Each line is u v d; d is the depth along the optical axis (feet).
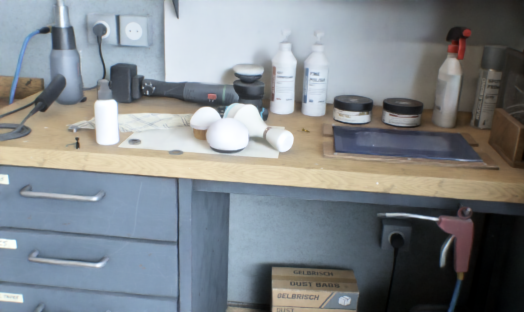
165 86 4.891
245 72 4.691
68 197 3.699
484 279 5.569
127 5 5.267
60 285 4.095
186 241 3.882
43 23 5.415
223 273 5.630
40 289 4.128
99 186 3.791
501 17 4.840
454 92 4.459
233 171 3.581
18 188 3.867
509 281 5.505
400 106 4.461
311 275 5.621
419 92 5.131
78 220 3.897
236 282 6.131
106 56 5.453
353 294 5.364
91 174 3.768
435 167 3.628
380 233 5.745
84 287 4.077
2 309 4.228
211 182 3.749
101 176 3.764
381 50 5.045
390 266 5.857
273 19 5.062
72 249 3.981
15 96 5.622
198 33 5.180
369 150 3.813
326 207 5.718
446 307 4.779
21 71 5.603
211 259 4.801
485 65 4.427
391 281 5.598
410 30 4.960
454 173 3.532
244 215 5.852
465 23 4.889
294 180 3.554
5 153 3.722
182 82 4.898
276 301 5.414
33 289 4.134
